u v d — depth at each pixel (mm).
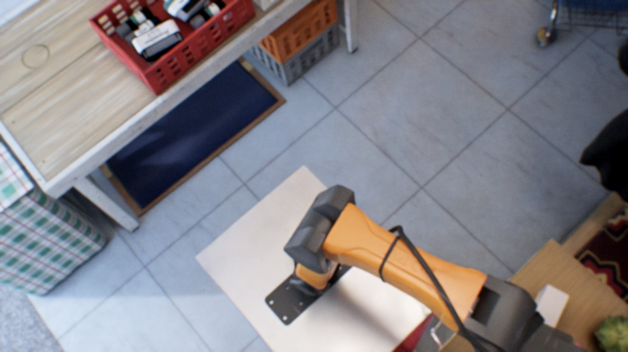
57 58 1788
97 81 1742
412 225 2068
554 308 1026
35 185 1680
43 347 2005
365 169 2166
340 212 725
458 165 2141
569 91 2220
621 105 2180
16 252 1783
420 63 2323
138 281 2073
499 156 2141
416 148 2182
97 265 2108
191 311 2015
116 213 1982
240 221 1219
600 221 1613
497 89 2249
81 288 2080
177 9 1740
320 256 722
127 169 2237
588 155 1353
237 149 2243
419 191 2115
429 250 2028
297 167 2192
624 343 1006
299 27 2233
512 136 2168
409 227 2066
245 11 1741
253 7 1749
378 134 2217
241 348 1953
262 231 1207
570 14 2226
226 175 2204
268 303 1138
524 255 1994
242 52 1801
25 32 1838
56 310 2057
